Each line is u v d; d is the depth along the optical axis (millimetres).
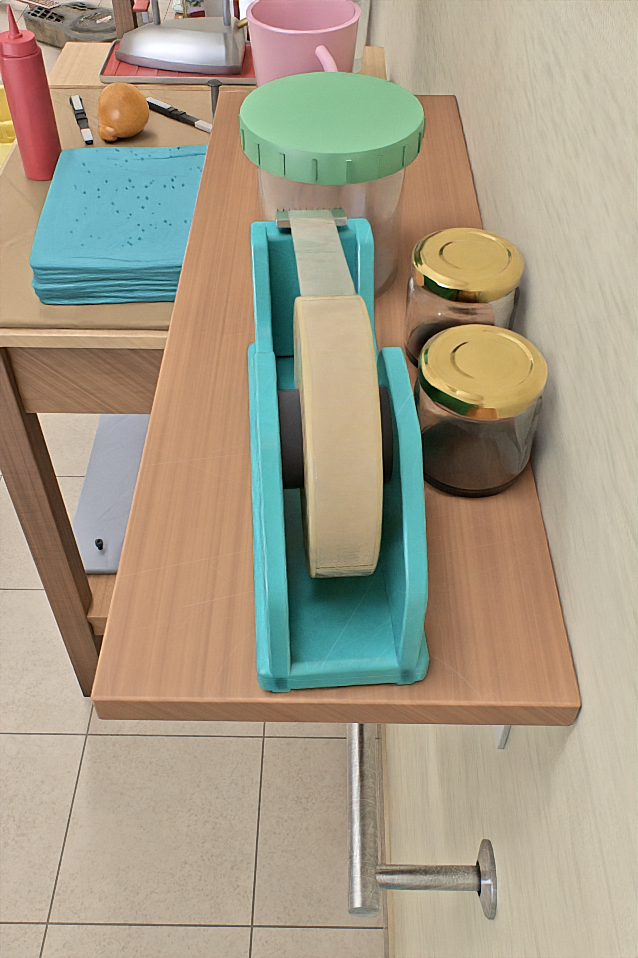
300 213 409
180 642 360
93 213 1014
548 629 366
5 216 1109
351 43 602
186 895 1343
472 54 639
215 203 594
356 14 599
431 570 386
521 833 449
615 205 315
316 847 1393
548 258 410
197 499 413
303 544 375
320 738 1519
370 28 2338
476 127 618
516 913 458
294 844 1396
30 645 1640
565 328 379
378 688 347
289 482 325
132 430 1668
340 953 1290
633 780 289
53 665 1611
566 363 377
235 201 596
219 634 363
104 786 1458
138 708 348
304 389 285
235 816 1426
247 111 466
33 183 1165
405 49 1220
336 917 1323
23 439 1110
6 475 1157
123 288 973
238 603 373
